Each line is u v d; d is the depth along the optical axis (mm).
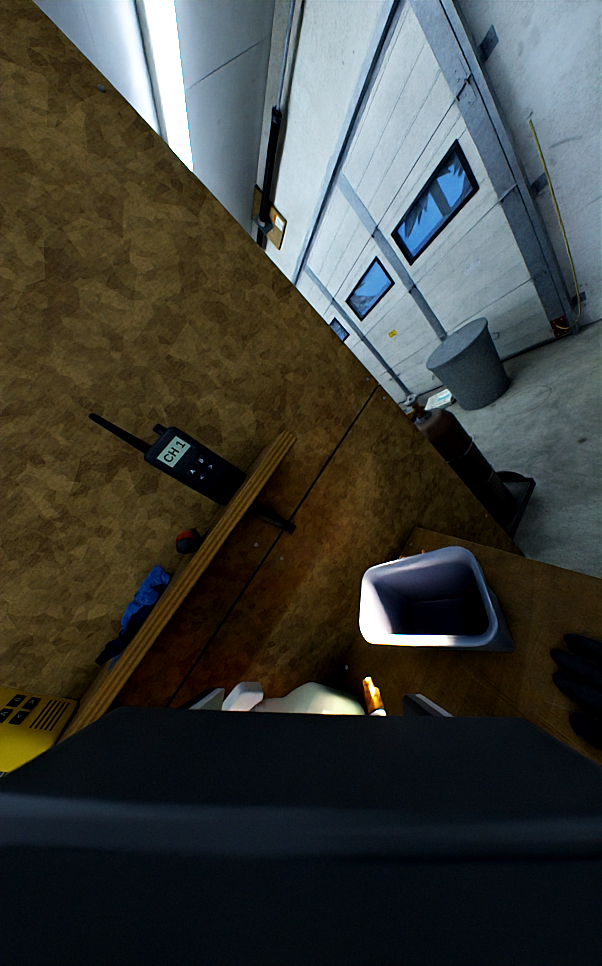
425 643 280
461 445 870
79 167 280
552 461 1185
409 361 2507
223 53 1068
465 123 1090
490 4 842
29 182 263
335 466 472
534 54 881
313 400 440
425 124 1157
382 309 2172
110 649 218
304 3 1052
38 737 210
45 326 279
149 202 313
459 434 853
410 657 404
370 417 501
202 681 390
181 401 348
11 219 259
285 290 402
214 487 284
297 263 2237
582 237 1214
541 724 253
